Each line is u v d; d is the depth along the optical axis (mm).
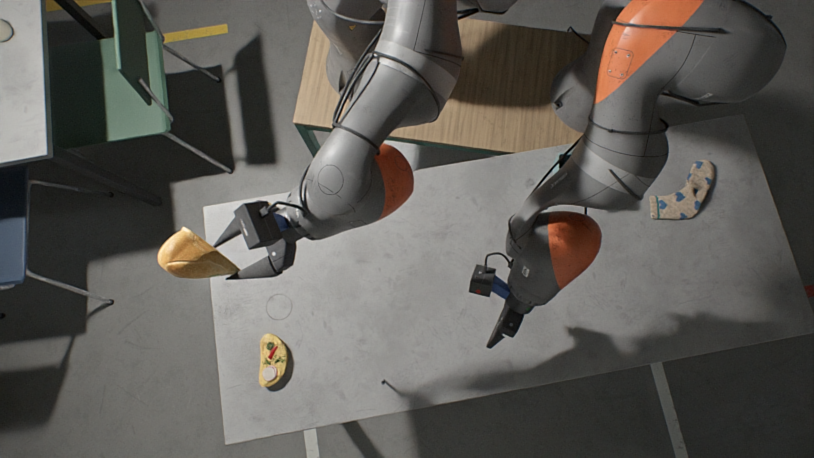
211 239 1180
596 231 809
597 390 1916
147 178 2099
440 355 1123
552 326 1137
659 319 1141
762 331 1135
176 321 1971
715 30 578
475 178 1213
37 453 1865
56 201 2077
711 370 1933
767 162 2118
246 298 1150
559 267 818
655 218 1186
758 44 579
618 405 1904
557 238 807
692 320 1140
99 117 1680
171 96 2180
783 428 1887
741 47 581
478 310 1145
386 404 1100
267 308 1145
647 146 681
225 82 2195
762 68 592
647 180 710
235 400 1101
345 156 639
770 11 2276
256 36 2245
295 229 749
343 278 1160
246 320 1139
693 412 1899
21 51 1408
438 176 1214
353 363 1119
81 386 1917
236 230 803
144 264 2020
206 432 1882
